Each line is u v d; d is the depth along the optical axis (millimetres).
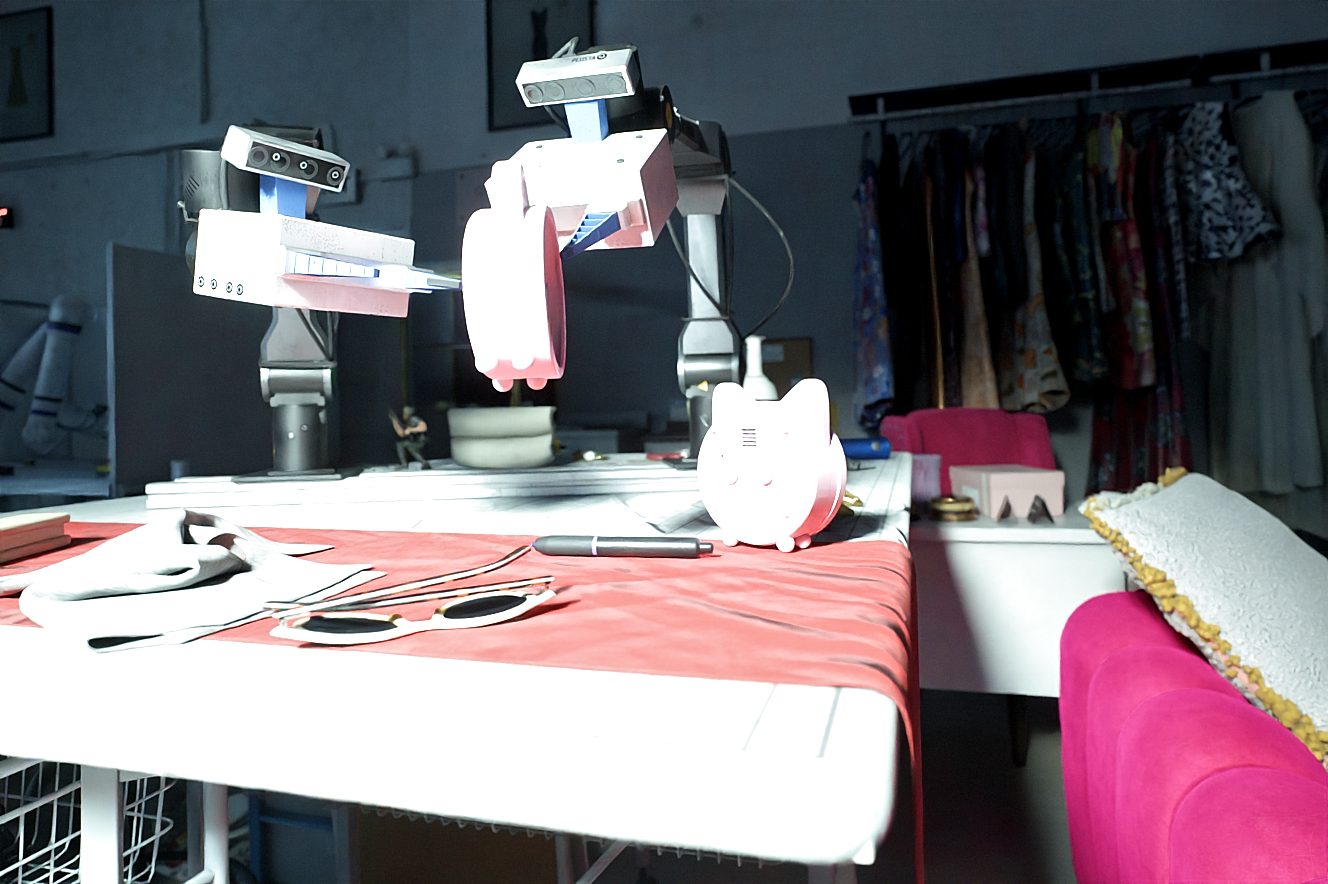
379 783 270
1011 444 2958
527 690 325
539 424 1494
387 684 335
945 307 3373
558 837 1369
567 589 502
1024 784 2203
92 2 5284
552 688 327
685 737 275
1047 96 3401
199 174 623
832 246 3954
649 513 857
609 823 247
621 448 3821
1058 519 2009
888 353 3111
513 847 1397
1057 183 3386
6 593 498
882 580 497
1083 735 1371
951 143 3366
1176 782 937
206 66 5022
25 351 3649
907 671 362
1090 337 3168
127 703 318
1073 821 1483
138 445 3205
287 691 328
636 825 245
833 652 357
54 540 688
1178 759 951
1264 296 3128
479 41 4493
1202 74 3386
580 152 638
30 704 323
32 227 5422
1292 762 909
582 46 4309
